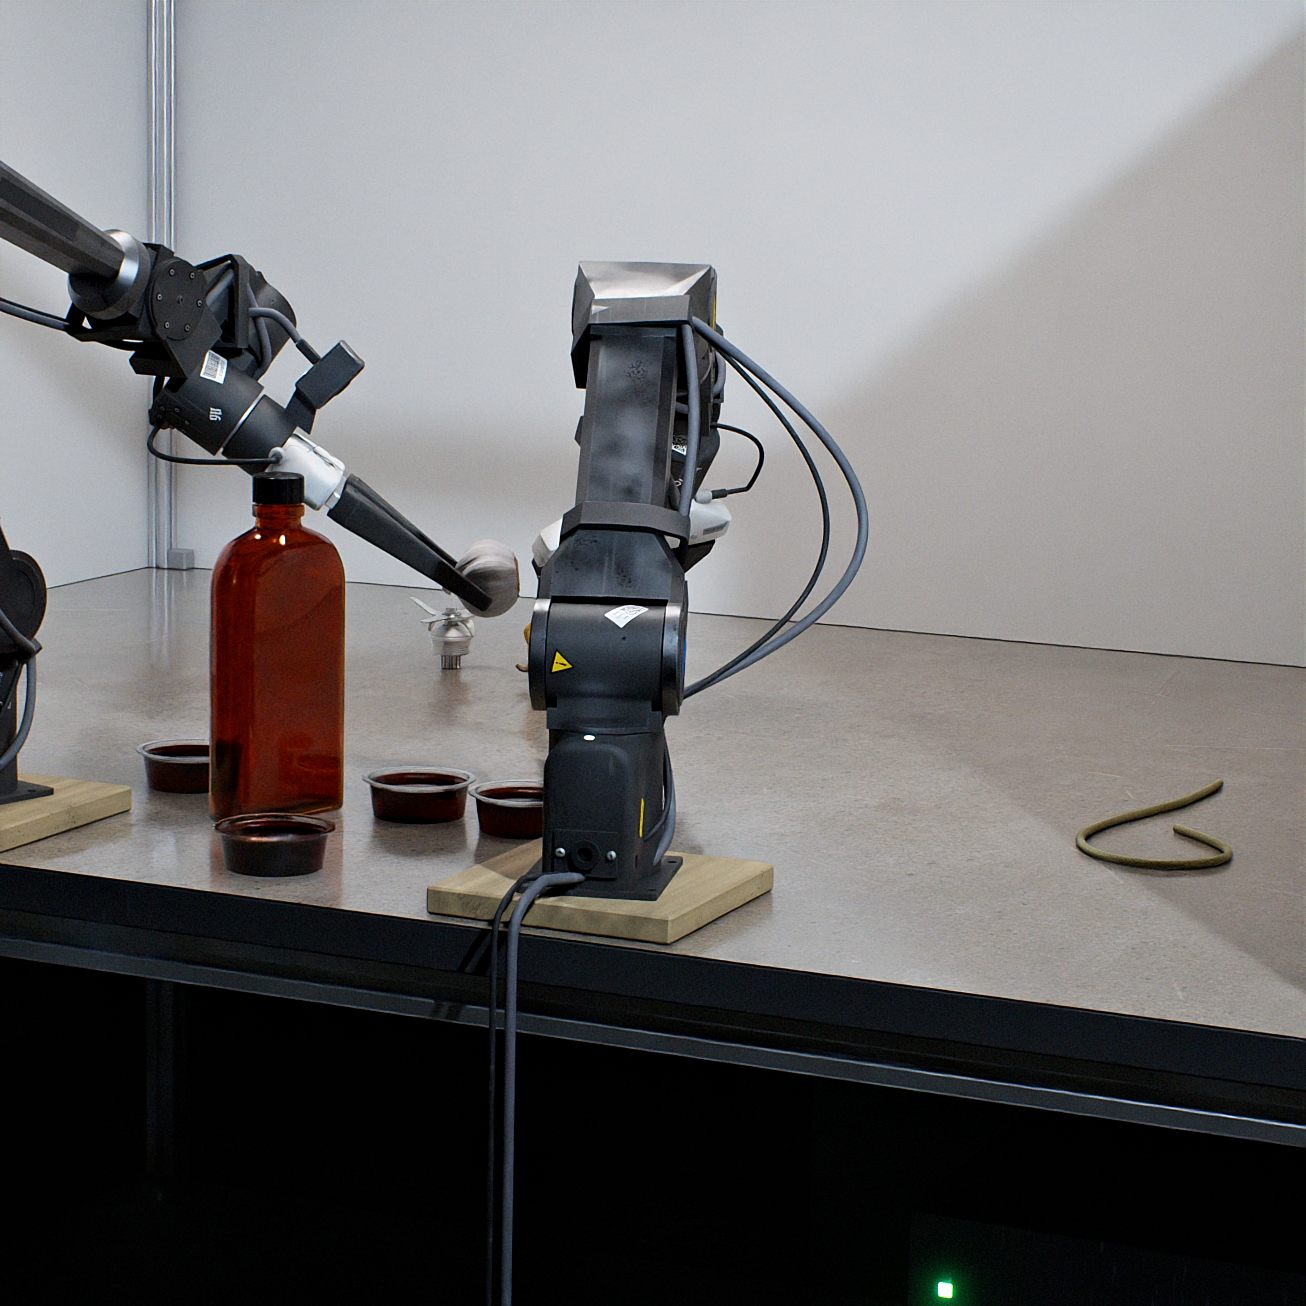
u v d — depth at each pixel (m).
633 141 2.905
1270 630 2.736
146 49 3.066
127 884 1.905
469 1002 1.841
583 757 1.812
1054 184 2.758
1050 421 2.787
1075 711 2.506
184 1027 3.197
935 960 1.768
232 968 1.901
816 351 2.863
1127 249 2.740
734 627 2.867
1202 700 2.565
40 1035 3.197
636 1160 3.883
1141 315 2.743
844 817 2.116
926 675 2.649
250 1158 3.983
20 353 2.926
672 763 2.275
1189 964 1.772
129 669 2.592
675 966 1.771
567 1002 1.811
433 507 3.034
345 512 2.136
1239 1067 1.652
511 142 2.952
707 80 2.869
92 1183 3.288
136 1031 4.176
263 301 2.199
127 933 1.922
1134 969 1.759
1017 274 2.781
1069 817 2.132
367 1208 3.815
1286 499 2.715
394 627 2.825
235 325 2.167
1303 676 2.685
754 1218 3.812
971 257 2.795
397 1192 3.872
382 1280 2.934
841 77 2.820
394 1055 3.990
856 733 2.399
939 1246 2.319
